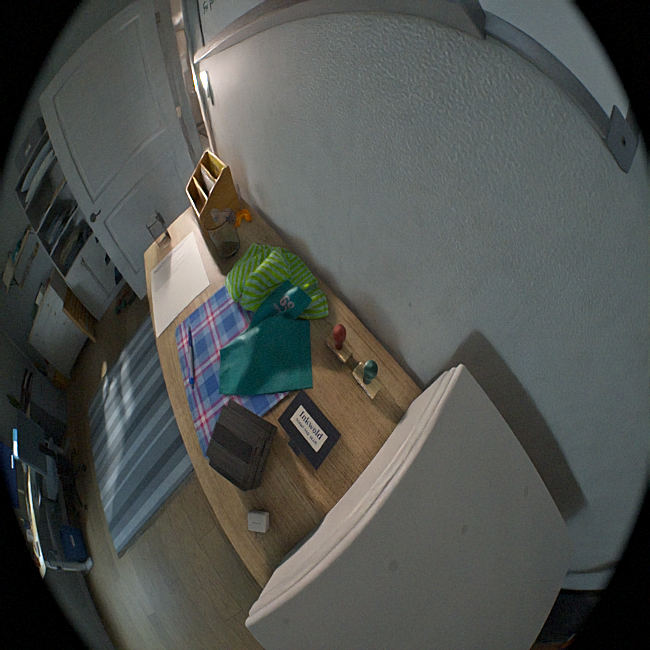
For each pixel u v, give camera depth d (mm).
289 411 369
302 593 117
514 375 199
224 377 403
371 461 328
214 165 605
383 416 373
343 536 156
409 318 346
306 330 450
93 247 1102
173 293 511
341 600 114
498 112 93
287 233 574
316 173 340
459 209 181
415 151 186
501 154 112
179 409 374
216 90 426
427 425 185
